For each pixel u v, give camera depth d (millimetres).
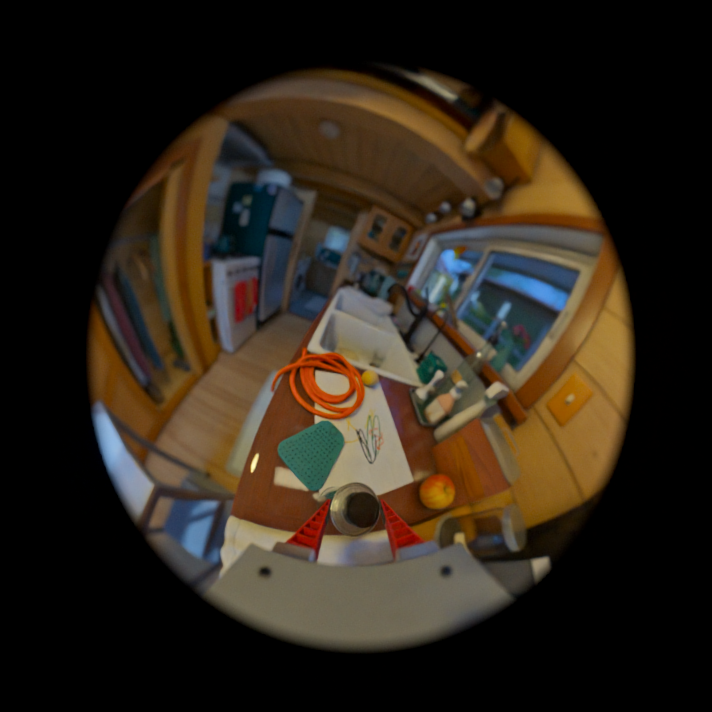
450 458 254
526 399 210
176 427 433
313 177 789
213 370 914
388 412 365
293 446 202
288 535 112
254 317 1332
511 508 89
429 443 333
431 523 187
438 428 358
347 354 734
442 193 589
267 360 1346
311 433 234
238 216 756
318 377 353
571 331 107
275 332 1725
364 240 1397
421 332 825
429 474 258
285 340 1706
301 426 242
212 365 936
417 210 996
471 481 180
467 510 218
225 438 649
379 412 352
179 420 477
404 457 276
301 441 215
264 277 1209
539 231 157
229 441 654
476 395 385
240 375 1057
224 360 1051
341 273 1903
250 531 87
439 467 270
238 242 921
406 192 804
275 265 1314
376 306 1150
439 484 189
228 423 731
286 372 318
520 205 188
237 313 1008
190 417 554
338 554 111
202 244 439
